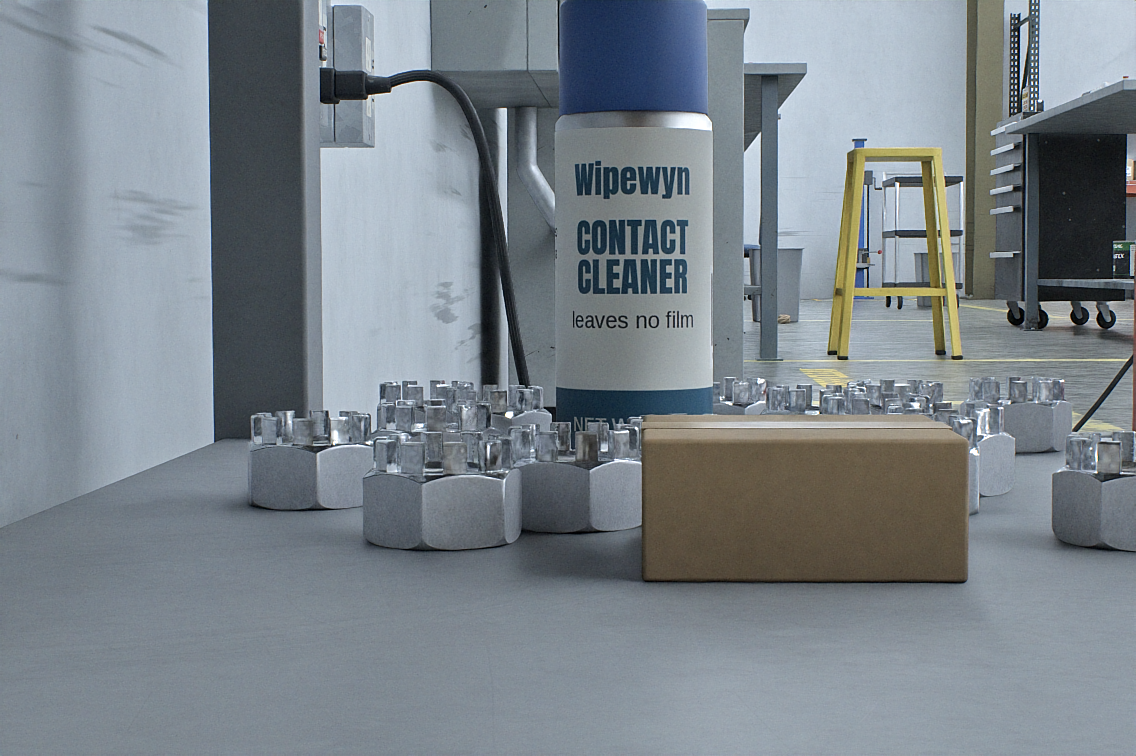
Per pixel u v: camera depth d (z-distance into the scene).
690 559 0.544
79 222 1.024
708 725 0.375
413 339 2.443
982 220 16.547
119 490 0.778
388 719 0.381
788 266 10.079
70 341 1.008
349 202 1.932
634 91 0.799
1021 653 0.444
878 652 0.445
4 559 0.594
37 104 0.954
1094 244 8.780
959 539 0.541
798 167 17.086
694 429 0.573
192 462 0.890
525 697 0.400
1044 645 0.453
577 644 0.456
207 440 1.316
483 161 1.428
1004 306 13.772
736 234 3.318
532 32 2.629
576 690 0.407
